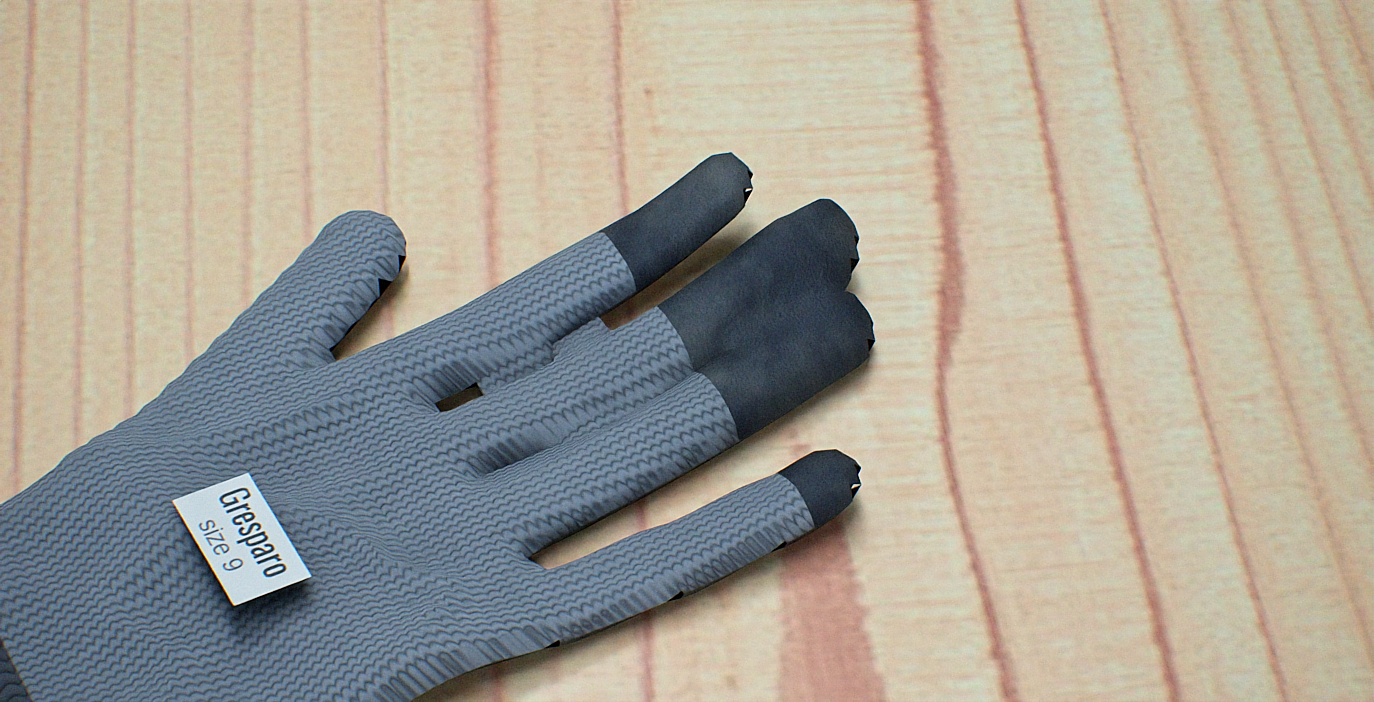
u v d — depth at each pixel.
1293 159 0.738
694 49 0.757
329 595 0.618
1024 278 0.707
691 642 0.631
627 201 0.719
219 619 0.615
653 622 0.634
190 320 0.688
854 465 0.648
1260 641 0.637
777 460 0.666
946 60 0.758
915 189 0.726
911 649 0.632
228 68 0.746
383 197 0.717
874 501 0.659
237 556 0.616
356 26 0.758
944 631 0.635
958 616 0.638
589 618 0.624
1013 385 0.684
